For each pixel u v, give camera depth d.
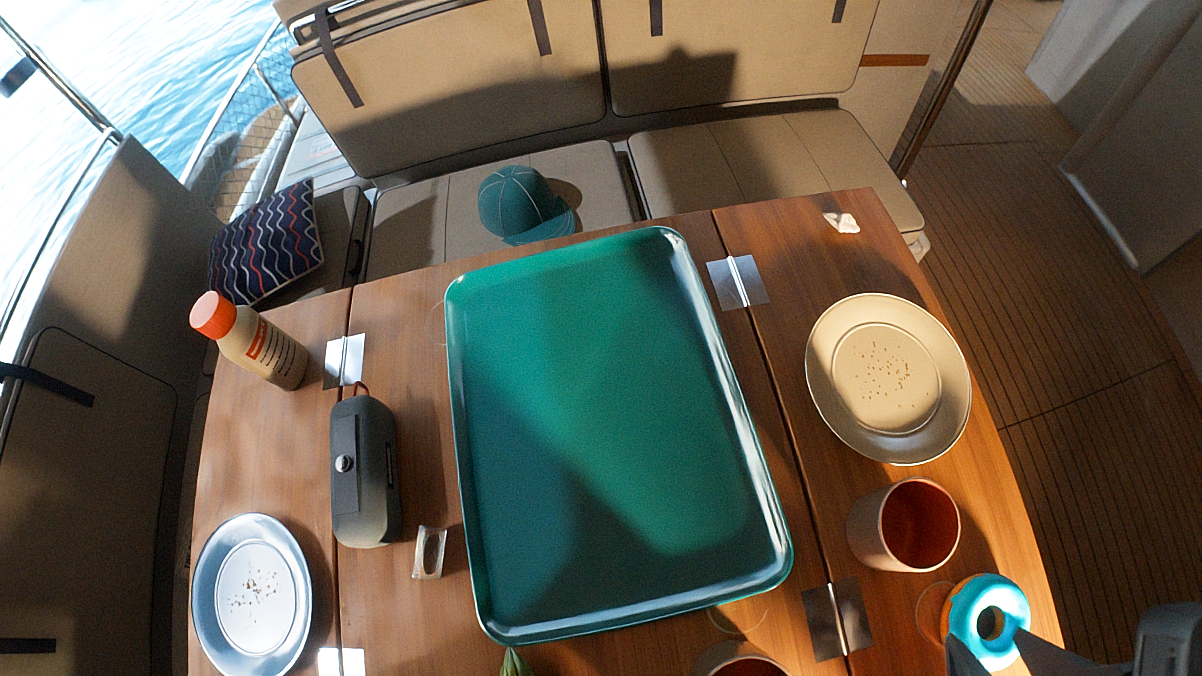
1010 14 2.080
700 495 0.422
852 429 0.422
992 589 0.313
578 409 0.474
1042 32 1.979
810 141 0.978
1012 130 1.577
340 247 1.010
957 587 0.337
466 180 1.044
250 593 0.413
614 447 0.452
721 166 0.963
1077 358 1.109
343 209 1.068
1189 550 0.775
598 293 0.533
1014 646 0.287
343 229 1.036
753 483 0.418
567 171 1.010
